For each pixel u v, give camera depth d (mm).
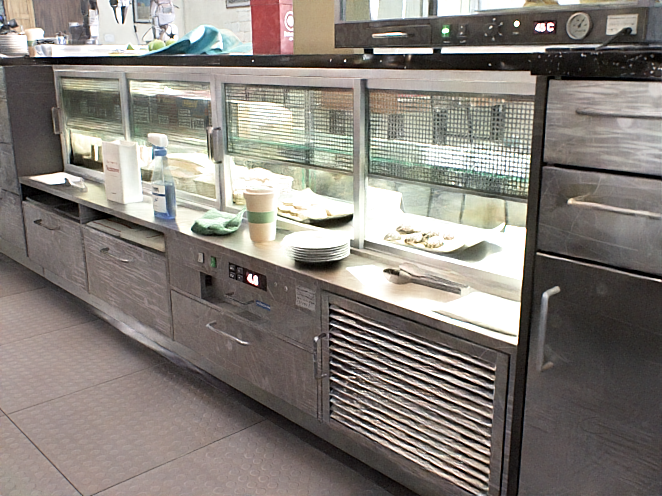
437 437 1364
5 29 5806
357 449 1641
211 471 1603
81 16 8090
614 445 1078
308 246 1650
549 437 1164
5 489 1540
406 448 1434
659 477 1033
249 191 1804
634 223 990
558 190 1068
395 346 1410
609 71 955
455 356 1304
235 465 1626
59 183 2712
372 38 1525
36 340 2351
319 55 1729
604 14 1145
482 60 1385
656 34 1126
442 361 1330
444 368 1317
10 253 3312
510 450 1231
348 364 1539
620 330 1035
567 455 1145
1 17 5782
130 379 2063
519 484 1230
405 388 1404
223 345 1898
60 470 1610
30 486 1551
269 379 1761
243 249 1770
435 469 1388
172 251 2013
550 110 1053
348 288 1471
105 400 1938
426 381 1372
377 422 1492
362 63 1627
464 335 1259
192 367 2140
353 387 1529
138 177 2343
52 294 2807
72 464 1634
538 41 1240
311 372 1625
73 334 2400
